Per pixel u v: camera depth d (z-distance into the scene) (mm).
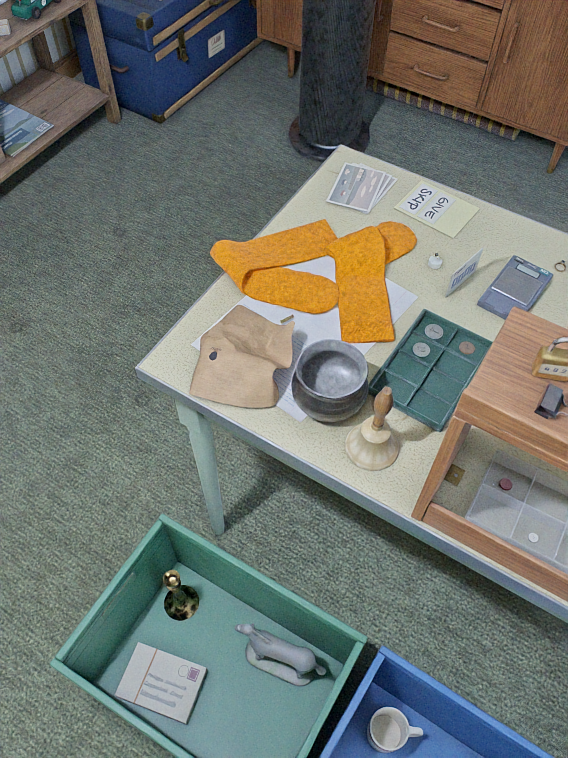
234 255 1219
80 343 2076
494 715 1505
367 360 1125
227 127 2679
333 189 1354
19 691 1525
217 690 1519
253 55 2967
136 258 2277
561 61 2167
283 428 1052
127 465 1845
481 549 928
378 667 1308
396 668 1339
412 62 2451
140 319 2130
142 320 2128
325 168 1398
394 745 1454
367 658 1571
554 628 1611
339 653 1496
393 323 1169
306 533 1740
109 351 2060
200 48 2672
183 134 2652
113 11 2389
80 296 2182
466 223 1308
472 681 1544
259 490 1807
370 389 1075
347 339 1139
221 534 1737
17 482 1814
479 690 1533
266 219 2387
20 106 2537
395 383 1094
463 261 1253
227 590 1627
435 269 1242
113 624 1480
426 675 1300
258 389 1050
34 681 1537
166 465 1846
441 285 1220
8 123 2461
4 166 2341
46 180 2496
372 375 1109
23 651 1573
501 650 1582
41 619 1614
